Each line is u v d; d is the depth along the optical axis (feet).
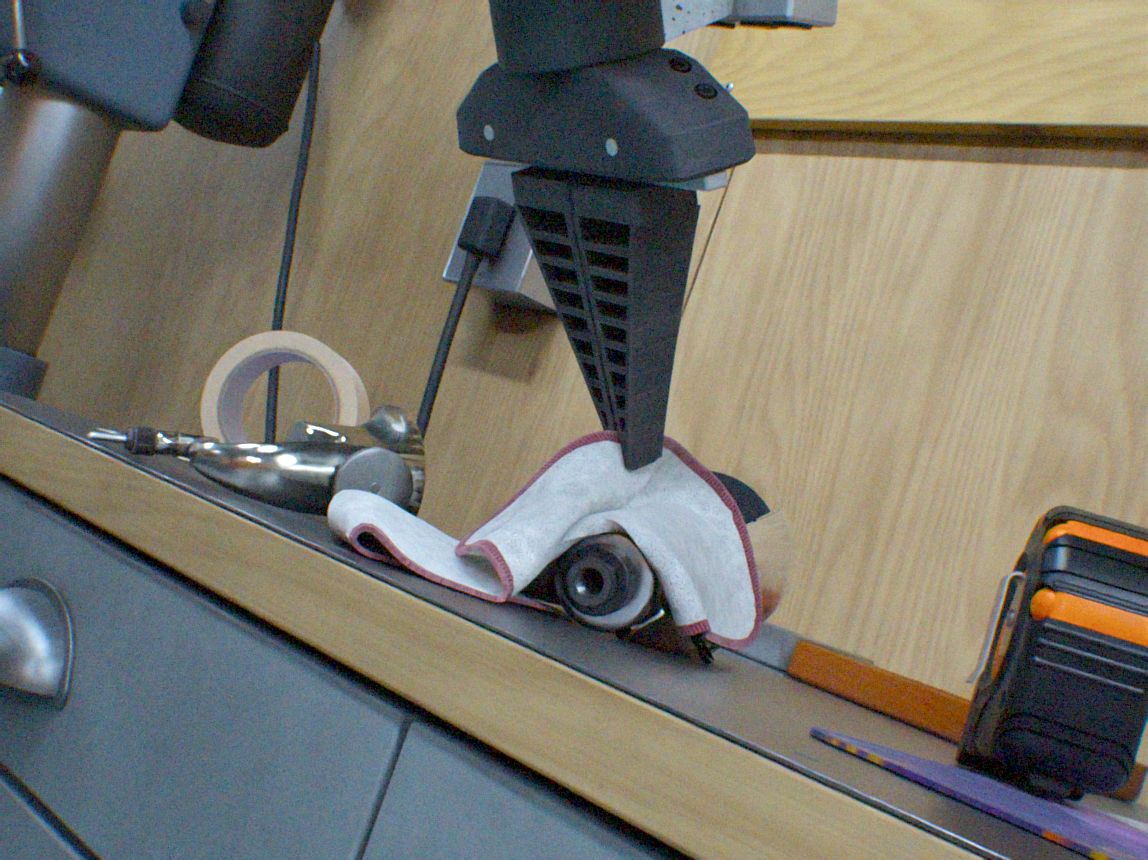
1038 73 3.075
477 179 4.191
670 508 2.071
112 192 6.477
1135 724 1.529
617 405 1.940
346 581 1.574
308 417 4.800
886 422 3.169
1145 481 2.717
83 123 4.720
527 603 1.842
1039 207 3.059
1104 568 1.561
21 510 2.249
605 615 1.851
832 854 1.058
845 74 3.465
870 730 1.858
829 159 3.517
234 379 2.645
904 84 3.327
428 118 4.831
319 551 1.634
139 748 1.801
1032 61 3.095
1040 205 3.059
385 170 4.923
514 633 1.374
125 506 1.979
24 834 1.939
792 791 1.098
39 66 4.111
